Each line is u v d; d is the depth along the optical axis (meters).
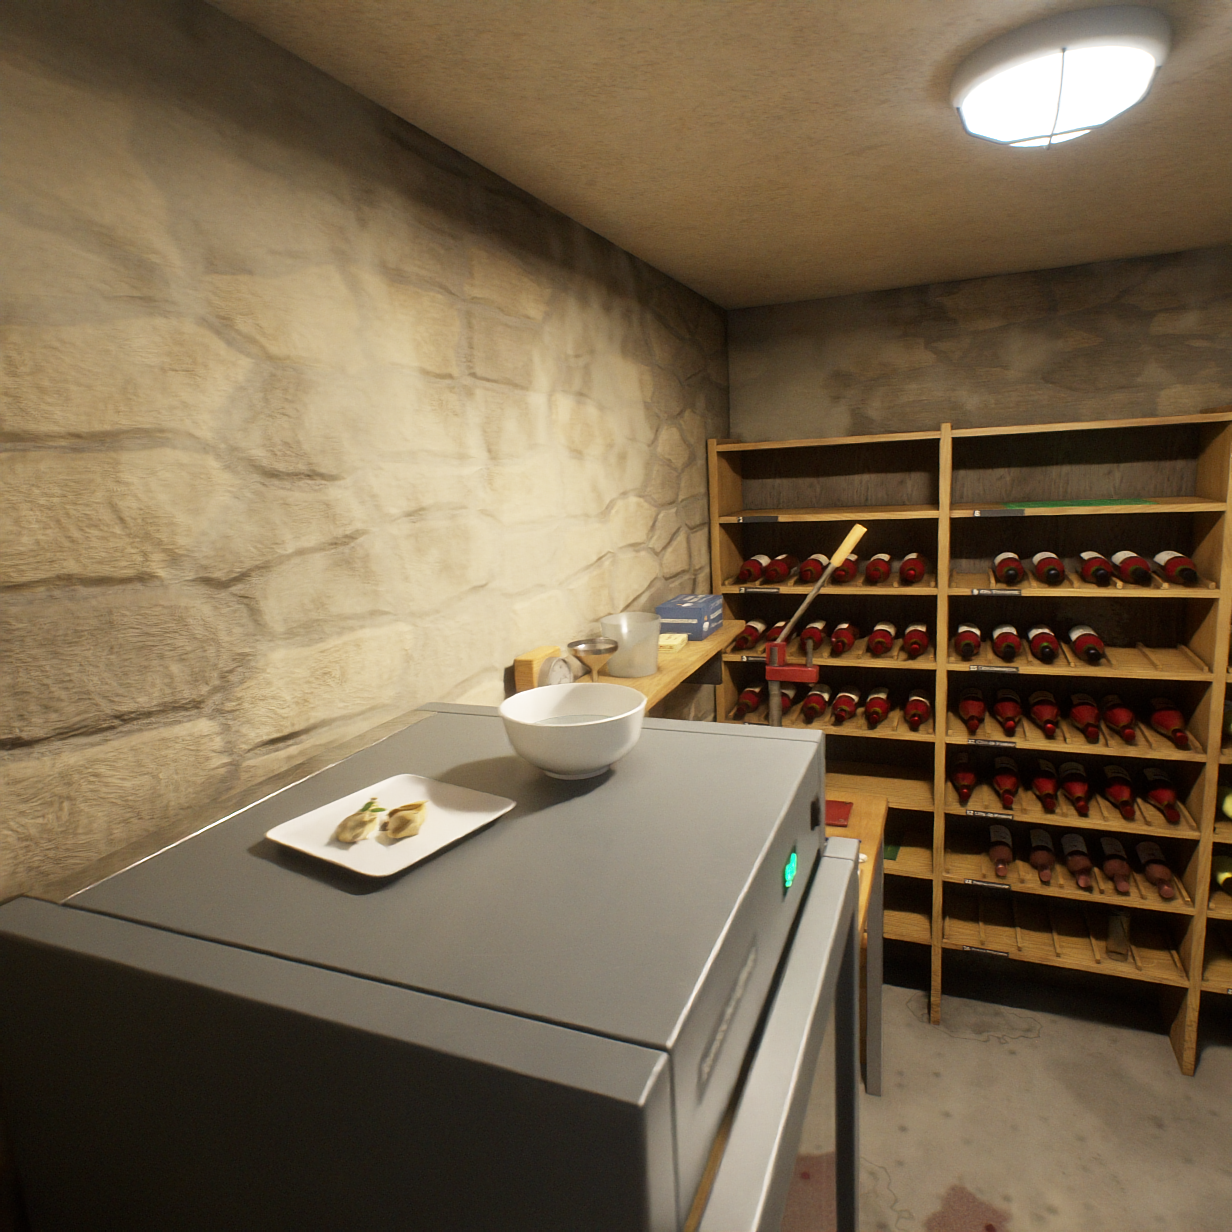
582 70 1.051
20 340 0.696
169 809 0.837
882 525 2.701
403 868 0.666
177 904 0.647
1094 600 2.502
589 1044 0.464
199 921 0.619
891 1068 2.445
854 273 2.318
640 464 2.053
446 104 1.125
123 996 0.572
